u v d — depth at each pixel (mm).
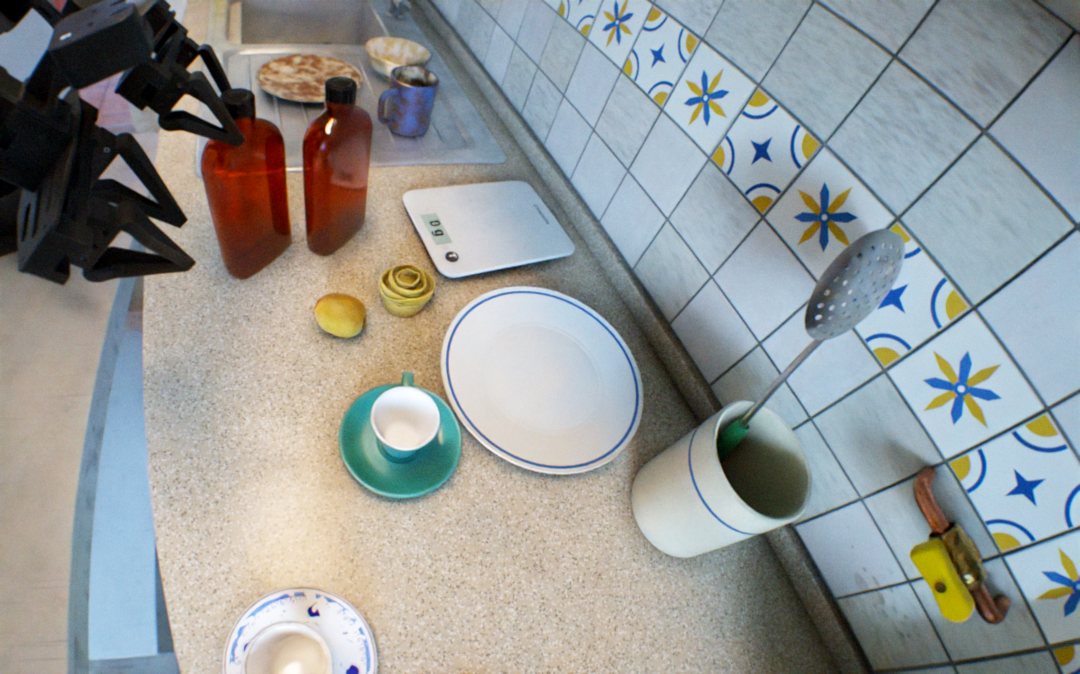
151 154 746
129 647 657
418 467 431
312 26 1120
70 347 509
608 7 578
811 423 453
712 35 456
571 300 612
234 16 918
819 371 436
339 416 441
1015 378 277
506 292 584
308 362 463
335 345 484
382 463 421
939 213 311
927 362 340
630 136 603
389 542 389
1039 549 263
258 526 358
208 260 489
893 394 371
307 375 454
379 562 377
